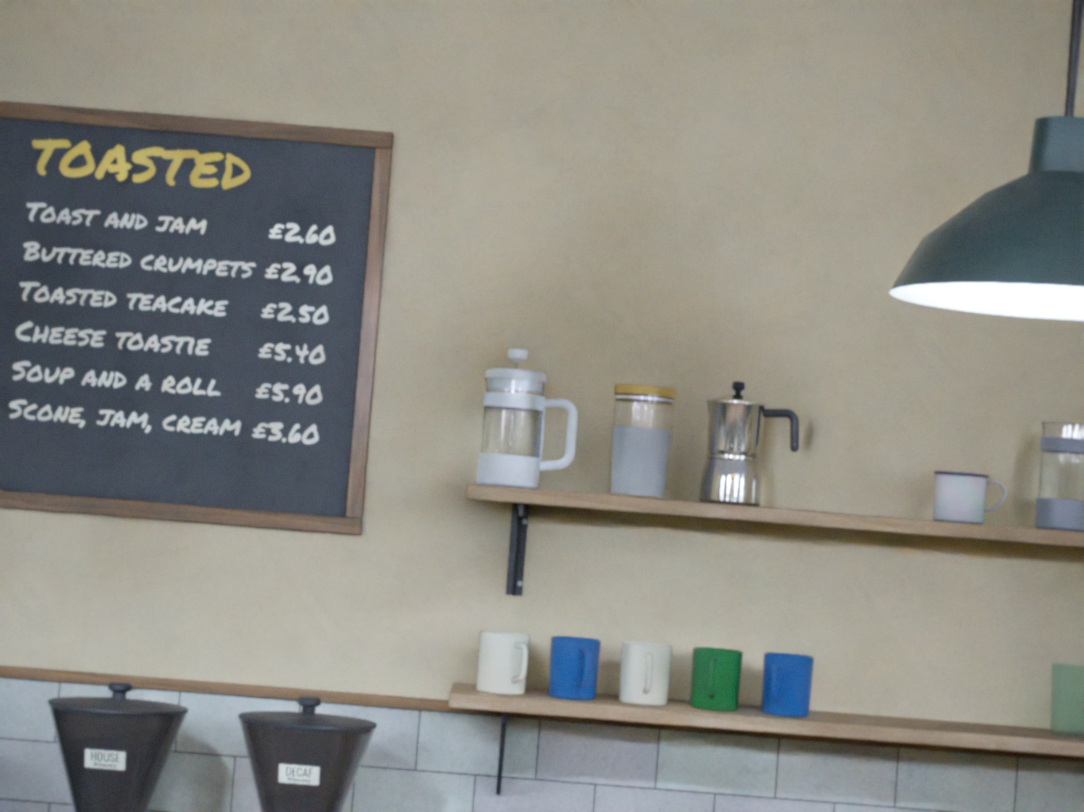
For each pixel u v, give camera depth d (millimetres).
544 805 3969
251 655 3979
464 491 3995
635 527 3997
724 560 3997
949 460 4009
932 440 4010
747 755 3977
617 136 4021
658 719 3765
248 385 3984
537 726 3974
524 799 3969
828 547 4000
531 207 4015
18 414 3976
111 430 3977
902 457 4008
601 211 4016
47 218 3989
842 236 4021
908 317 4017
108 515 3984
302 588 3984
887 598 3998
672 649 3990
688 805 3972
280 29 4020
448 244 4010
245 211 3995
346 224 3996
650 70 4027
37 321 3983
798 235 4020
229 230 3993
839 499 4004
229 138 3999
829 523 3781
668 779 3973
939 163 4028
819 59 4031
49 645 3975
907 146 4028
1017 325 4019
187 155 3997
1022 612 4001
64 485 3973
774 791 3975
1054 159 2585
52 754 3960
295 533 3988
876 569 4000
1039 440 4012
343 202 3998
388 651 3983
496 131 4019
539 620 3988
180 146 3997
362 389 3979
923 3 4038
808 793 3976
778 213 4020
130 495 3974
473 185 4015
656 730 3976
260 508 3976
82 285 3986
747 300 4014
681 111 4025
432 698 3981
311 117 4015
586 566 3993
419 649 3984
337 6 4023
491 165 4016
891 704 3992
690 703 3840
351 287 3993
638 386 3815
